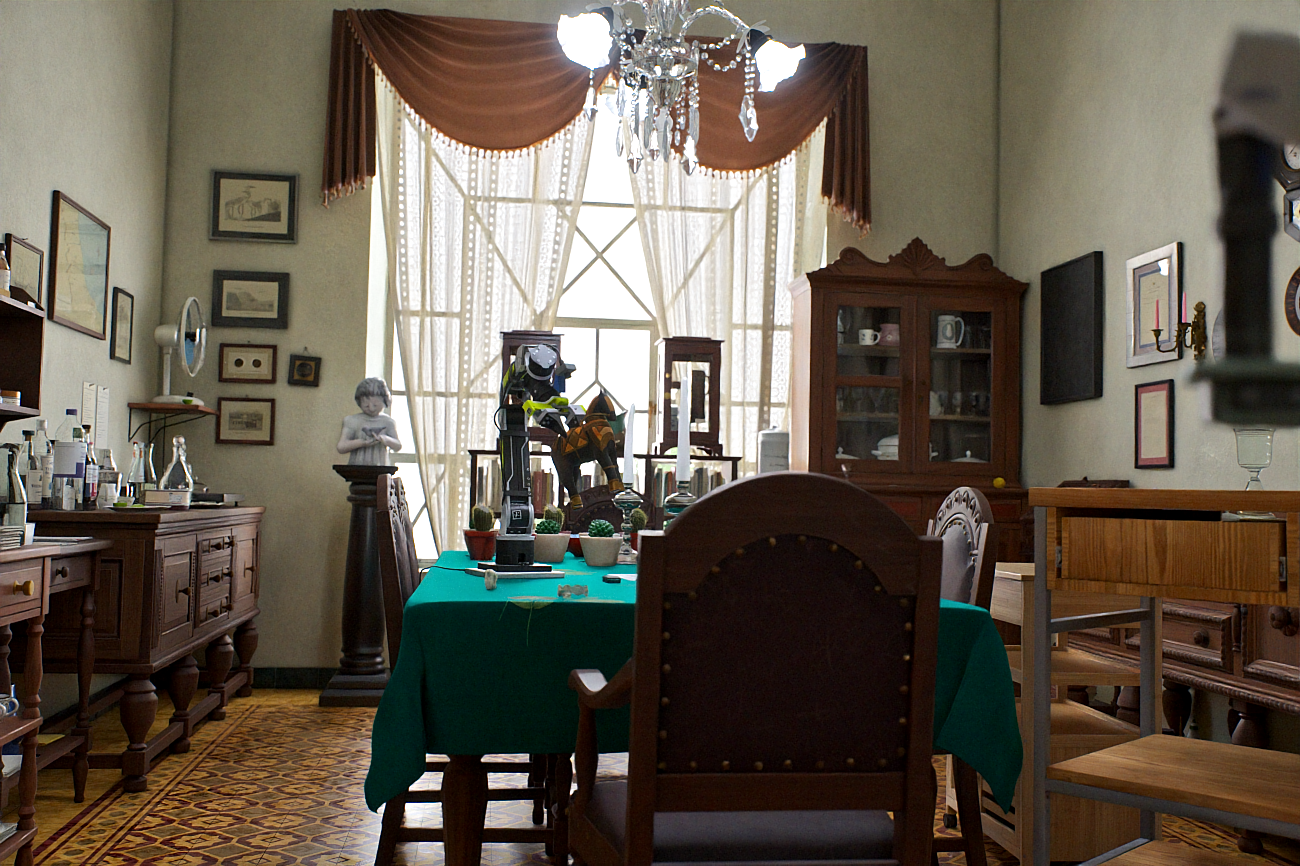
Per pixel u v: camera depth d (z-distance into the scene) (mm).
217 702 5018
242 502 5943
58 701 4639
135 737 3879
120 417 5325
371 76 5975
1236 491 2086
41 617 2995
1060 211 5781
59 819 3542
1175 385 4776
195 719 4632
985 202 6488
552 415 2800
